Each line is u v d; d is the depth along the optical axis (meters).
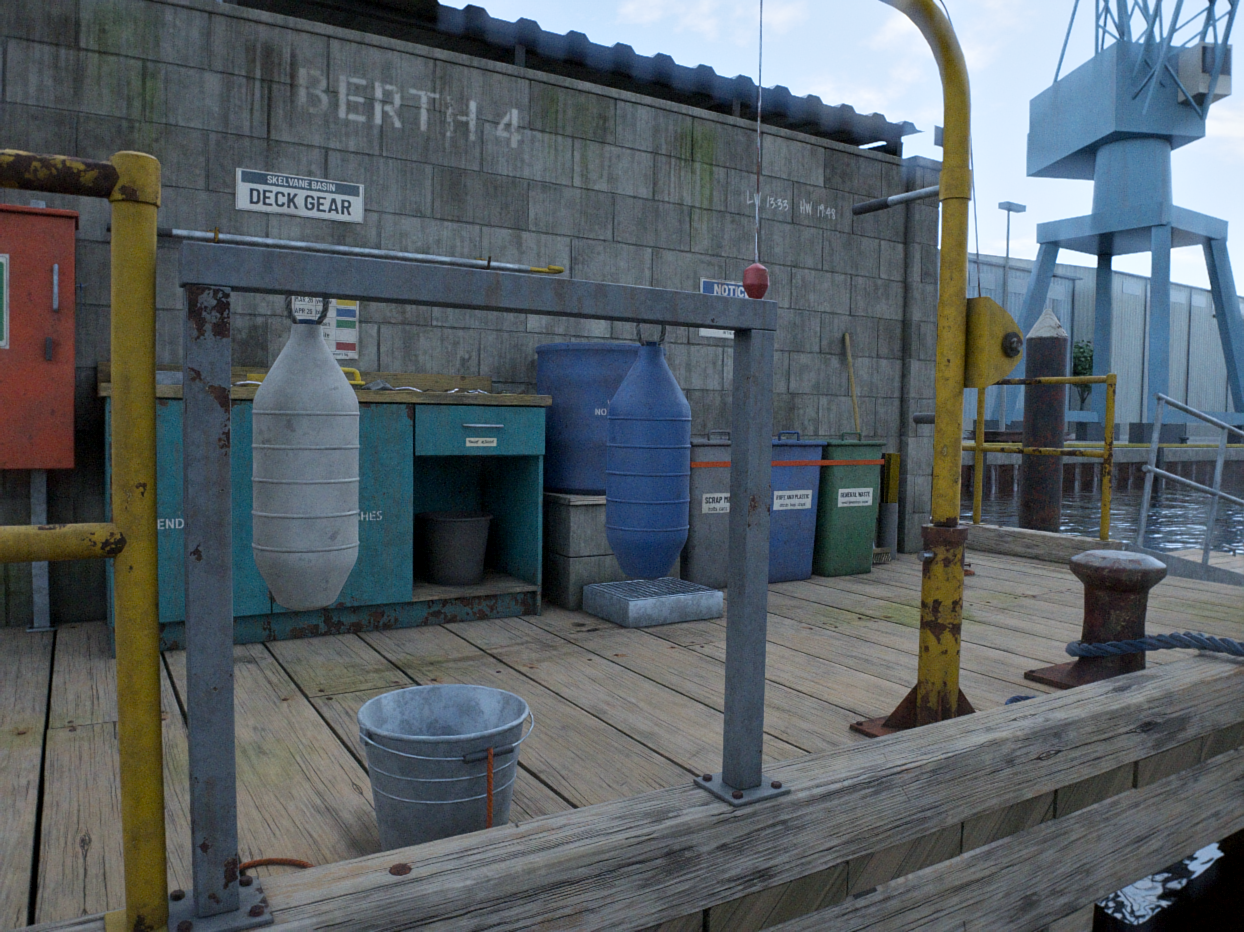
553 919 1.298
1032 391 7.452
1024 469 7.539
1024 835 1.883
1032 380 5.372
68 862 1.526
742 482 1.514
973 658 3.035
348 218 3.709
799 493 4.425
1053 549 5.207
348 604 3.173
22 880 1.458
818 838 1.566
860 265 5.221
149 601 1.053
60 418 2.930
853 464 4.592
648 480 1.477
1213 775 2.312
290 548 1.189
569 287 1.311
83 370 3.249
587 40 4.138
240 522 2.971
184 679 2.617
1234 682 2.337
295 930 1.108
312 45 3.594
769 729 2.311
